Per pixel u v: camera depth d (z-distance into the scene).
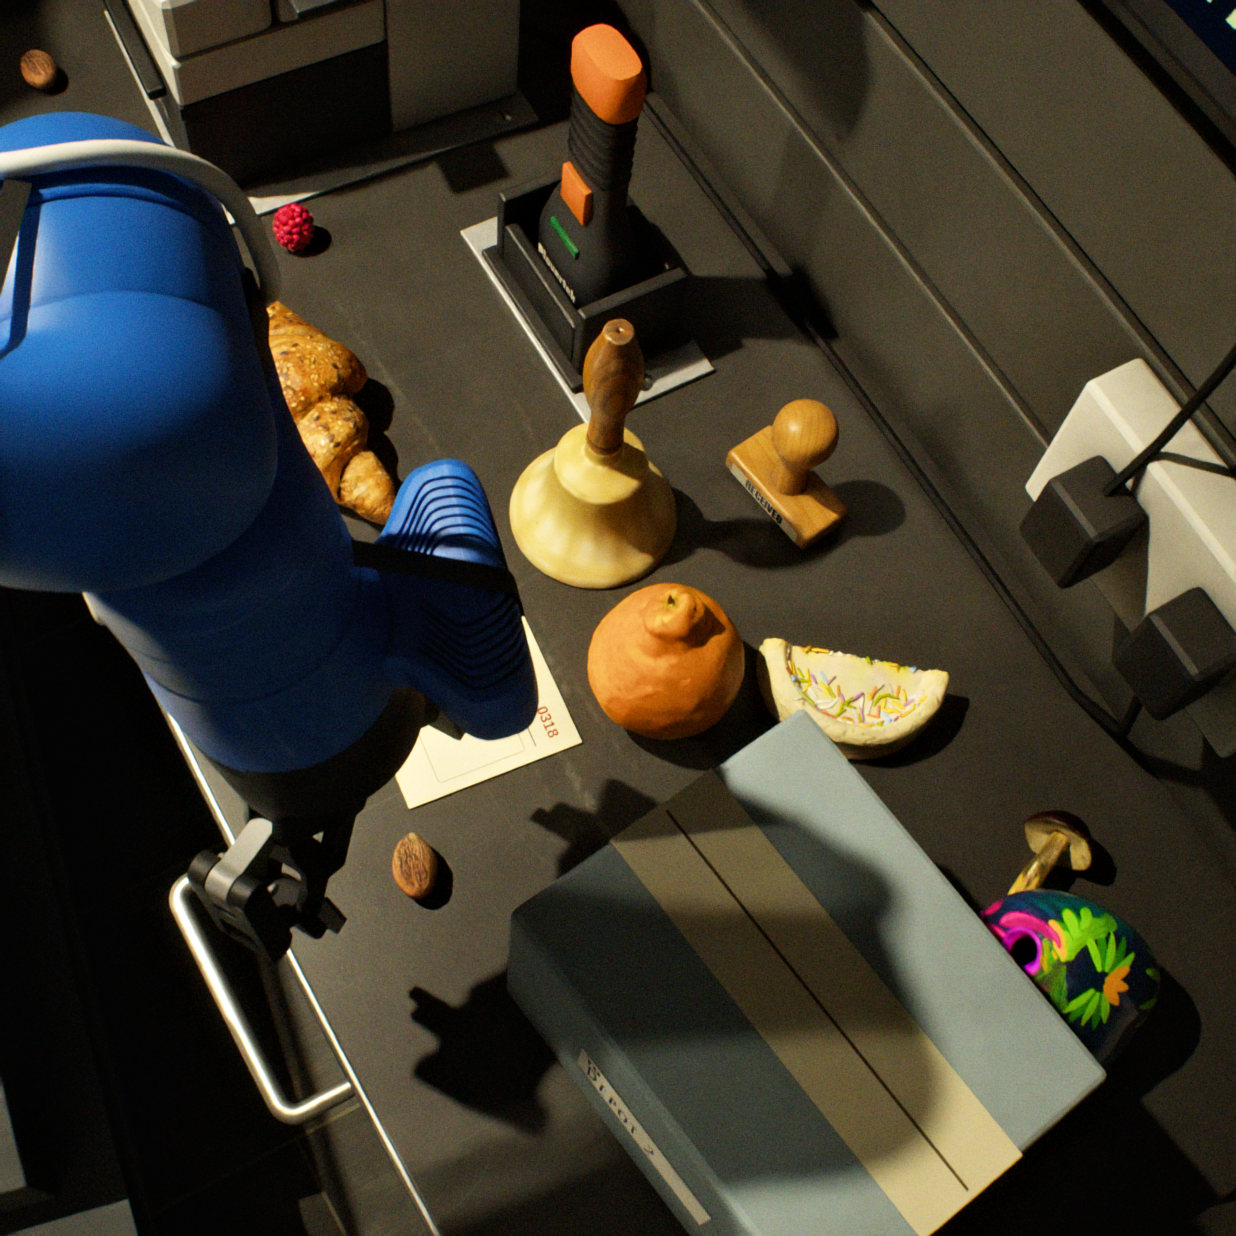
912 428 0.819
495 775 0.729
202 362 0.310
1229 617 0.600
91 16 0.906
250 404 0.319
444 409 0.810
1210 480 0.602
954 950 0.581
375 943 0.693
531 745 0.737
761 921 0.579
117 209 0.317
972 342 0.739
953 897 0.589
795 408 0.741
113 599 0.390
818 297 0.846
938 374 0.772
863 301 0.805
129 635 0.400
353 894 0.702
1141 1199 0.673
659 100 0.911
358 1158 1.502
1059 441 0.652
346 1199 1.484
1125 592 0.657
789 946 0.576
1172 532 0.609
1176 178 0.561
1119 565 0.652
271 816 0.522
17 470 0.295
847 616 0.781
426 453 0.799
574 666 0.757
